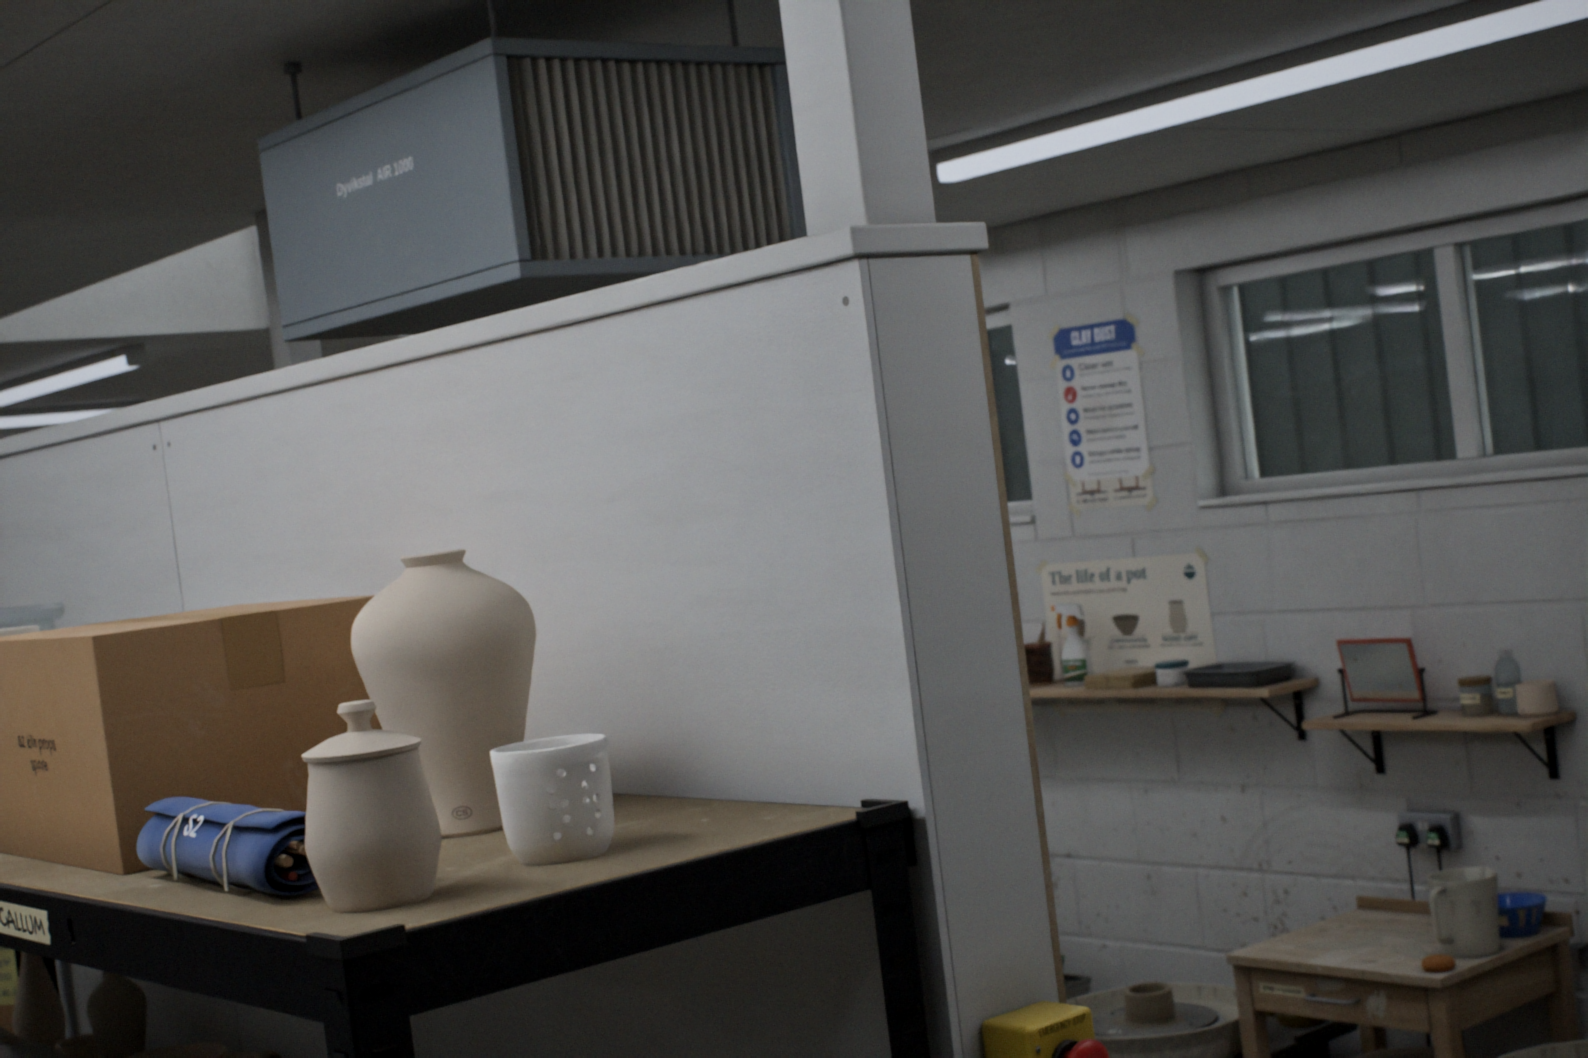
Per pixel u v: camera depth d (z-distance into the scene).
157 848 1.683
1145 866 6.132
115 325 6.419
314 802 1.457
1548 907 5.177
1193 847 5.988
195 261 6.583
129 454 2.632
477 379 2.027
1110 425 6.041
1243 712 5.803
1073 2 3.251
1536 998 4.976
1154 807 6.078
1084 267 6.051
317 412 2.266
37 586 2.901
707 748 1.823
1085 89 4.058
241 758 1.813
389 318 2.895
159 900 1.604
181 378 8.241
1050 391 6.200
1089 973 6.340
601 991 1.985
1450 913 4.871
